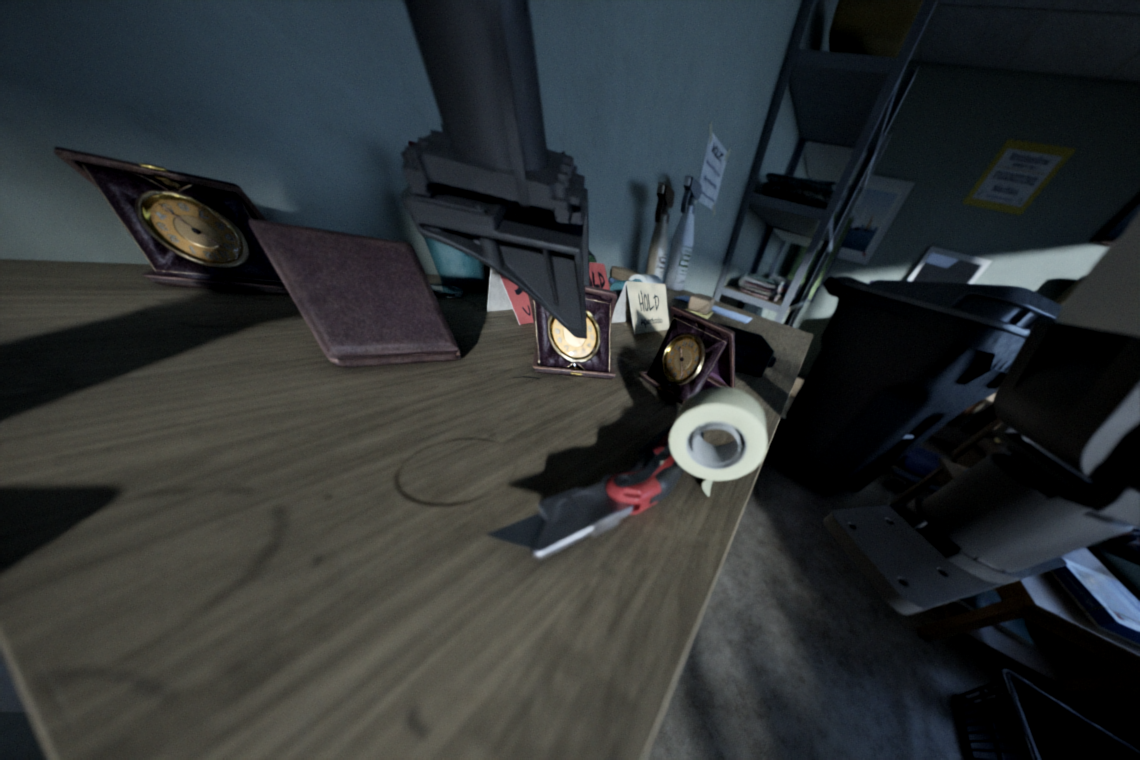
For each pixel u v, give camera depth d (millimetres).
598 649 101
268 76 247
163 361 159
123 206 201
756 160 1119
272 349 190
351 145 301
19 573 82
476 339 277
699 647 920
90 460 110
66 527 93
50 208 204
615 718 88
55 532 91
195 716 70
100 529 95
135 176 200
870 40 965
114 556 90
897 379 1204
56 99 192
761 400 329
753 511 1490
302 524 110
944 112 2066
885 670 1004
